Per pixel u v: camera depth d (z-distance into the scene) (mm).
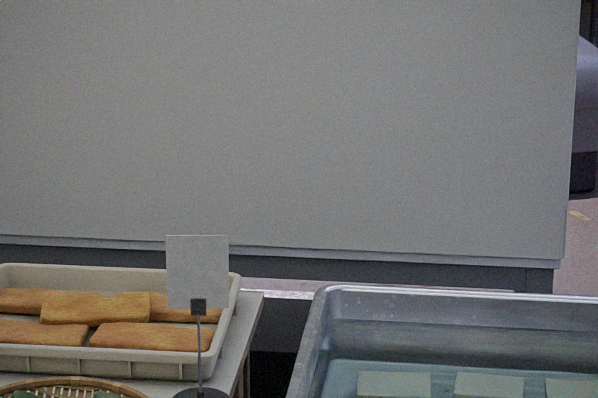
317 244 2850
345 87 2742
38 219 2894
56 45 2775
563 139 2731
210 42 2741
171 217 2863
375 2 2685
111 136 2822
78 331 2514
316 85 2747
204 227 2863
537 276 2841
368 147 2776
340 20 2702
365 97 2745
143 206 2862
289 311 3318
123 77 2781
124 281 2681
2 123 2837
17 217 2898
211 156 2814
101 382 2326
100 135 2824
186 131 2803
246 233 2858
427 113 2742
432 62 2710
